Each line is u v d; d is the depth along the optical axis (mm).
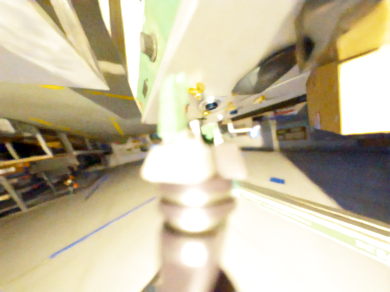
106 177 3526
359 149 2017
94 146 5204
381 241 187
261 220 903
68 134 2197
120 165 5814
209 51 113
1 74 218
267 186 1386
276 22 94
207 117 527
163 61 126
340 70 107
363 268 532
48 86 727
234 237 800
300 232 753
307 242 685
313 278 528
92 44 503
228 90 229
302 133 2576
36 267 833
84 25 425
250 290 525
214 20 83
